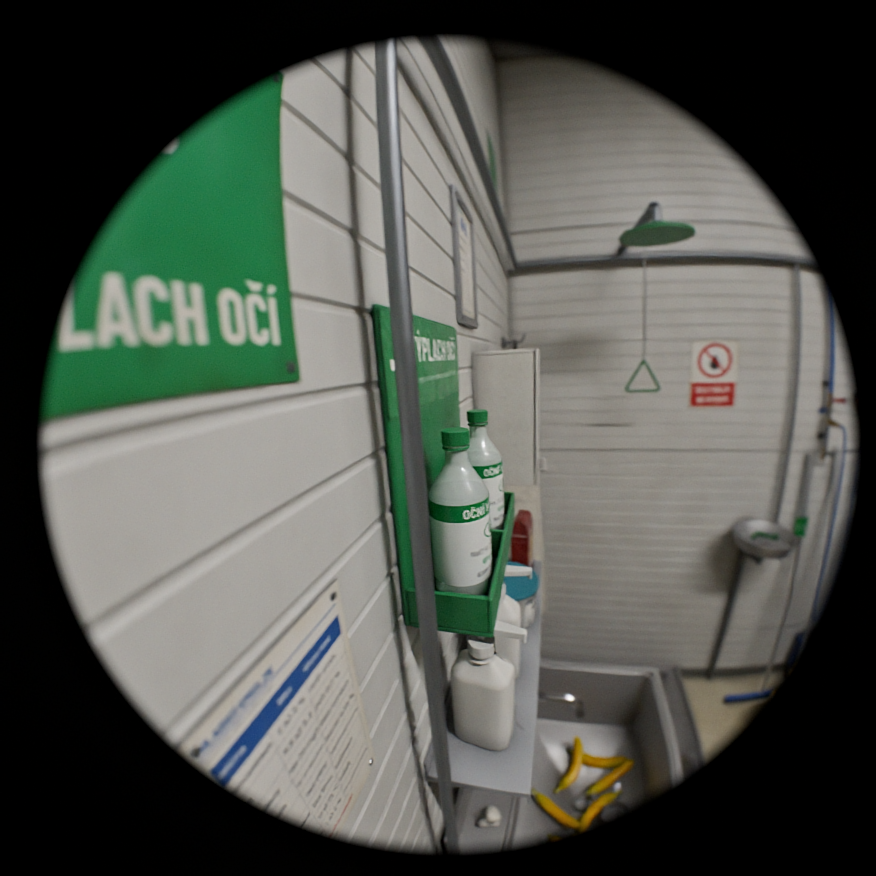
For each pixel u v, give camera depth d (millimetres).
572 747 992
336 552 261
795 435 1417
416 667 427
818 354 1309
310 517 231
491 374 756
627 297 1480
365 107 284
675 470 1596
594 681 1017
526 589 729
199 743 133
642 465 1630
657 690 909
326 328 248
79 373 100
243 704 164
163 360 132
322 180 233
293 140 199
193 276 143
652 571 1736
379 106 234
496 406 770
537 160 1428
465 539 391
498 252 1249
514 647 593
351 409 282
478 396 774
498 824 615
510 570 579
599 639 1902
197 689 142
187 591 143
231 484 169
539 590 866
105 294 106
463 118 497
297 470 219
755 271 1312
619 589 1803
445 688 561
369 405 311
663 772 706
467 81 741
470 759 475
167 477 136
